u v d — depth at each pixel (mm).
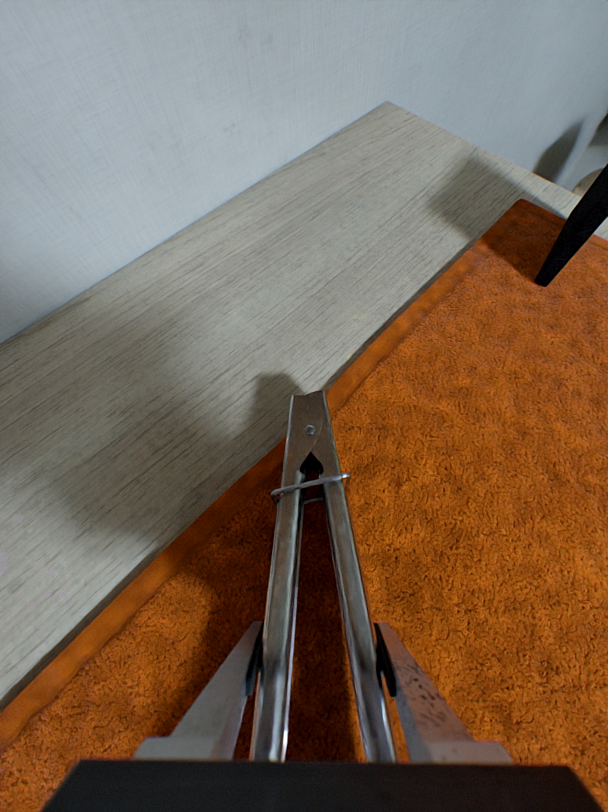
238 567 155
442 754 73
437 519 161
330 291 224
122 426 190
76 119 172
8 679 145
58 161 178
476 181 264
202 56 192
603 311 206
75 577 160
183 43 183
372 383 191
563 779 57
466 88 394
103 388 200
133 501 173
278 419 189
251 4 193
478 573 152
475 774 58
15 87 151
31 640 150
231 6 187
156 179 219
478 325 205
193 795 55
